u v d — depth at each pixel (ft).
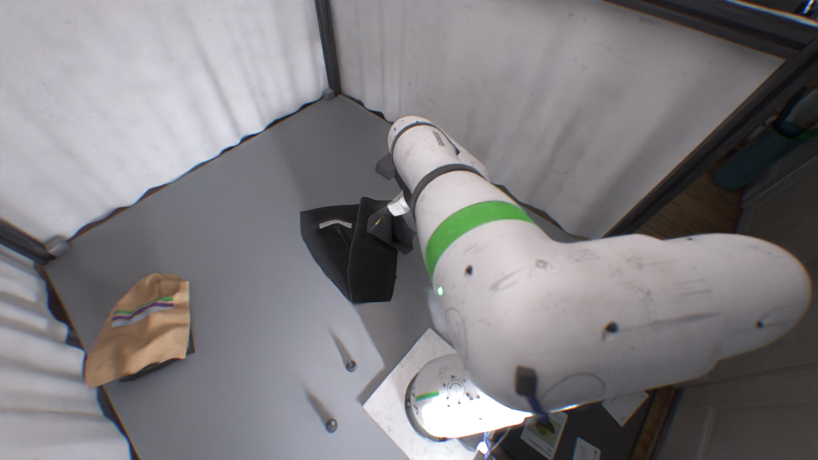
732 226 6.767
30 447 1.648
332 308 2.912
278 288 3.013
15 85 2.385
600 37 2.204
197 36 3.136
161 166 3.561
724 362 4.304
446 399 1.739
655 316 0.690
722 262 0.796
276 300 2.945
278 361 2.643
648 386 0.735
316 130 4.328
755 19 1.571
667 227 6.719
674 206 7.054
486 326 0.726
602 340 0.670
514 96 2.980
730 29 1.656
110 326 2.455
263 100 4.108
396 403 2.441
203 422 2.382
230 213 3.504
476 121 3.411
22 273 2.787
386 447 2.319
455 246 0.933
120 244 3.252
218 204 3.573
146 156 3.409
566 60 2.471
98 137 3.008
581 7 2.202
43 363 2.259
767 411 3.413
